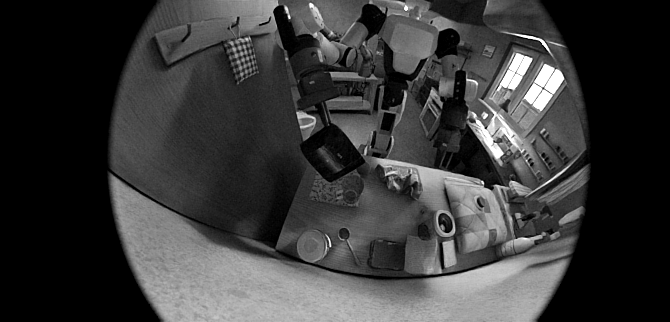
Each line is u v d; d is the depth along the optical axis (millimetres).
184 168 110
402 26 340
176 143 91
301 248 235
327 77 258
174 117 81
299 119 1491
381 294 157
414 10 301
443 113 303
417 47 390
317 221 384
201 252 69
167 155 76
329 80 262
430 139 1970
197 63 92
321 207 417
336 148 346
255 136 299
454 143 303
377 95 2201
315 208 412
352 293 152
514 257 175
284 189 510
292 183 583
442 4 1195
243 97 225
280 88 359
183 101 90
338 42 410
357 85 3036
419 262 304
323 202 429
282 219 509
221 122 182
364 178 506
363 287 191
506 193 384
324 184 474
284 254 313
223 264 82
